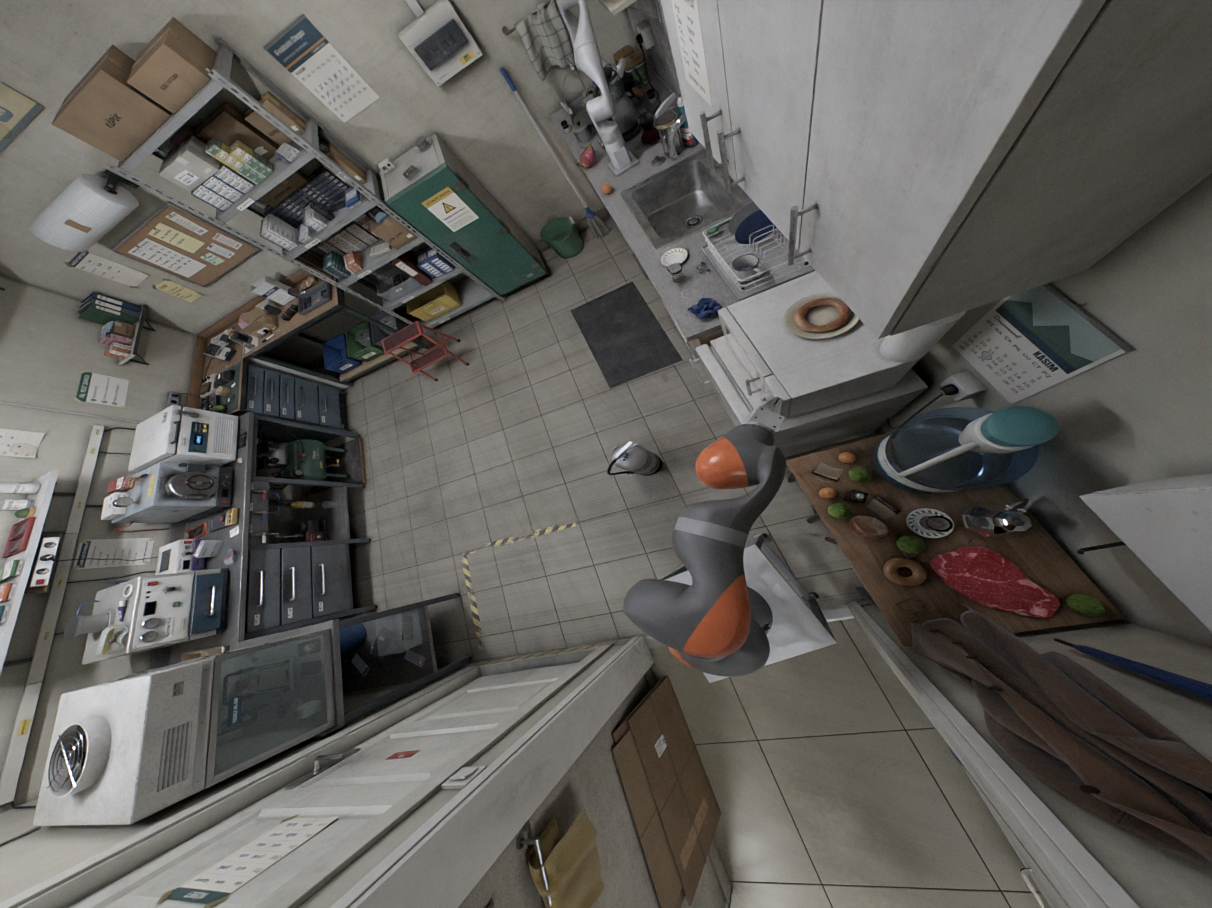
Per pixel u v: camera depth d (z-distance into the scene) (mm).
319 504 3134
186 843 1101
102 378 2639
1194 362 571
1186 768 399
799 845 1613
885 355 1023
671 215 1933
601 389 2643
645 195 1886
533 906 926
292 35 1752
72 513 2206
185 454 2358
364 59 1884
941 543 1159
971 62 323
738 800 1730
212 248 2601
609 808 1292
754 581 1322
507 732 1225
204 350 3274
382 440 3349
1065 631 1033
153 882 951
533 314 3097
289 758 1433
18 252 2363
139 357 2881
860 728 1646
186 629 1996
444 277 2876
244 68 1820
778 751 1728
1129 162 402
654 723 1693
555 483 2566
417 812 898
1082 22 257
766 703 1794
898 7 354
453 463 2960
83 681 1980
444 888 763
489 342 3197
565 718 1275
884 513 1234
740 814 1714
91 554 2210
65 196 2009
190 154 1854
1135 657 842
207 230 2480
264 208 2389
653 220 1969
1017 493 1139
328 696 1700
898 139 434
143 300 2871
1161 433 669
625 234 1791
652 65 2009
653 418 2432
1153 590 870
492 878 881
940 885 1437
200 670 1414
